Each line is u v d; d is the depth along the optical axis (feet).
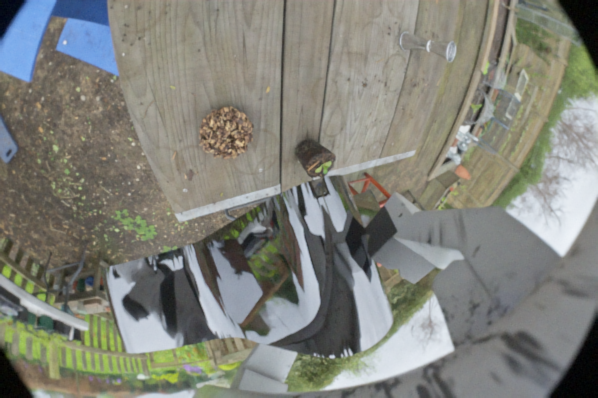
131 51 0.402
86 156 2.093
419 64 1.021
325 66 0.817
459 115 3.236
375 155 1.538
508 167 10.567
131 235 3.716
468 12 1.680
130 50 0.397
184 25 0.443
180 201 0.974
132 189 3.064
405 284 18.379
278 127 0.962
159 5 0.337
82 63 1.196
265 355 0.202
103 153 2.293
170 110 0.647
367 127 1.257
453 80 3.042
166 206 3.773
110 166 2.510
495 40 2.099
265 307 0.173
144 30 0.376
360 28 0.711
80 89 1.414
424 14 0.707
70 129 1.629
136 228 3.651
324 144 1.191
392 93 1.126
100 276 3.030
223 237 0.210
